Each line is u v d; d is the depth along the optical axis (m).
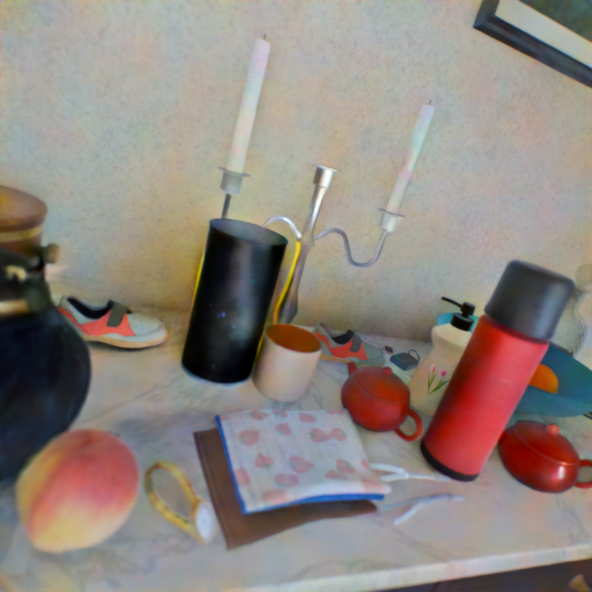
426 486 0.448
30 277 0.284
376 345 0.783
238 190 0.529
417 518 0.401
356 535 0.362
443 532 0.393
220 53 0.577
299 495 0.355
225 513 0.341
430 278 0.841
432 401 0.579
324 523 0.365
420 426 0.480
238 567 0.306
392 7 0.617
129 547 0.297
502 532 0.414
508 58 0.702
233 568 0.304
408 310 0.857
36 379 0.265
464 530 0.403
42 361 0.277
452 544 0.382
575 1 0.688
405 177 0.589
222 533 0.323
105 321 0.527
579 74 0.731
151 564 0.290
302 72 0.617
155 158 0.606
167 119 0.590
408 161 0.582
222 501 0.353
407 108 0.686
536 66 0.723
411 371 0.717
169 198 0.634
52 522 0.251
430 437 0.487
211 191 0.648
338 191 0.709
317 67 0.620
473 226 0.821
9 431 0.251
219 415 0.460
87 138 0.571
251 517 0.341
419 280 0.835
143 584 0.277
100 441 0.293
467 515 0.423
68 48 0.525
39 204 0.470
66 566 0.274
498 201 0.814
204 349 0.499
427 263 0.824
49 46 0.519
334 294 0.789
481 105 0.722
